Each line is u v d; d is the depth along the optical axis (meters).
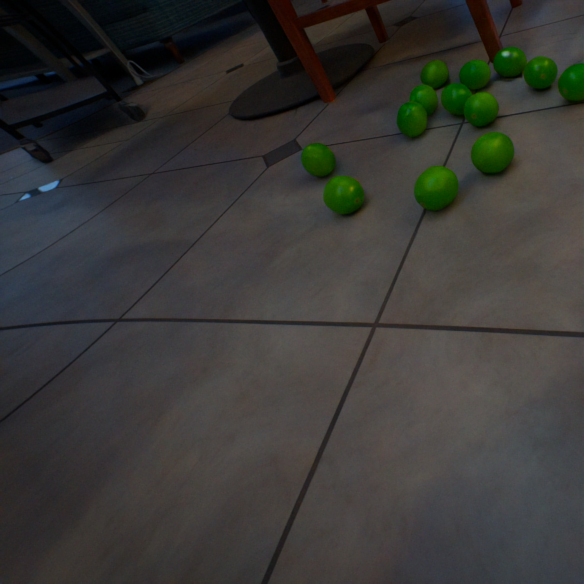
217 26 3.553
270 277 0.574
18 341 0.655
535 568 0.267
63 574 0.379
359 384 0.397
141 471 0.411
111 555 0.371
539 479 0.294
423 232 0.541
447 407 0.353
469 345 0.391
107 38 2.326
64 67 2.158
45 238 0.945
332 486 0.336
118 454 0.435
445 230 0.530
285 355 0.456
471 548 0.281
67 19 2.451
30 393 0.555
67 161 1.433
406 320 0.438
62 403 0.520
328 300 0.500
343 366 0.419
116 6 2.308
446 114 0.798
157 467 0.407
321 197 0.702
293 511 0.333
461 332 0.404
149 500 0.388
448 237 0.517
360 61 1.215
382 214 0.604
